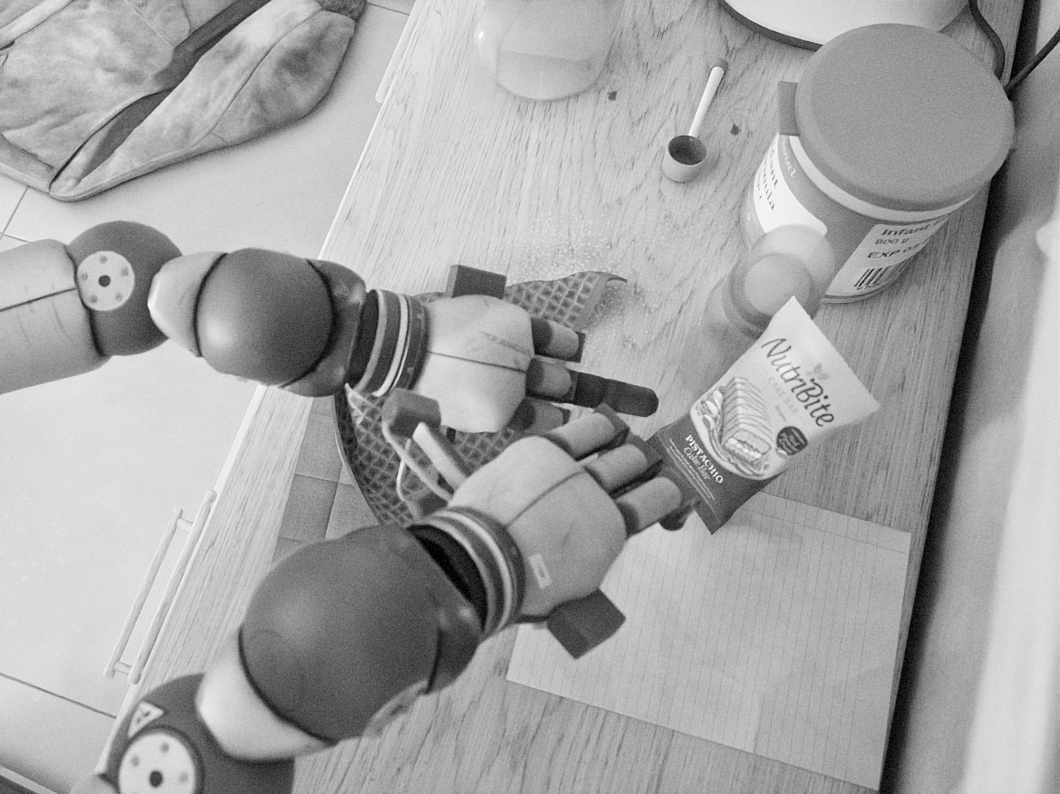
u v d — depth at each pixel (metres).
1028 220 0.834
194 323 0.625
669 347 0.850
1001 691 0.178
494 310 0.654
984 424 0.794
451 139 0.921
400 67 0.948
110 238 0.625
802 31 0.918
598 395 0.728
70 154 1.869
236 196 1.871
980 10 0.962
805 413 0.676
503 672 0.764
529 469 0.536
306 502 0.804
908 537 0.794
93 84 1.922
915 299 0.863
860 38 0.756
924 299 0.863
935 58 0.750
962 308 0.860
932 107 0.736
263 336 0.611
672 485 0.575
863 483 0.810
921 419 0.827
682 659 0.765
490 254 0.881
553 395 0.685
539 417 0.660
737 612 0.776
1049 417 0.192
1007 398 0.768
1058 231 0.213
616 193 0.900
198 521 0.906
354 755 0.745
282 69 1.903
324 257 0.882
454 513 0.520
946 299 0.862
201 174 1.888
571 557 0.526
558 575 0.523
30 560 1.649
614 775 0.739
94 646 1.602
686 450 0.773
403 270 0.877
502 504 0.526
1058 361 0.195
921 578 0.819
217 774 0.440
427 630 0.453
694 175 0.895
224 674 0.452
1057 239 0.213
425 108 0.932
